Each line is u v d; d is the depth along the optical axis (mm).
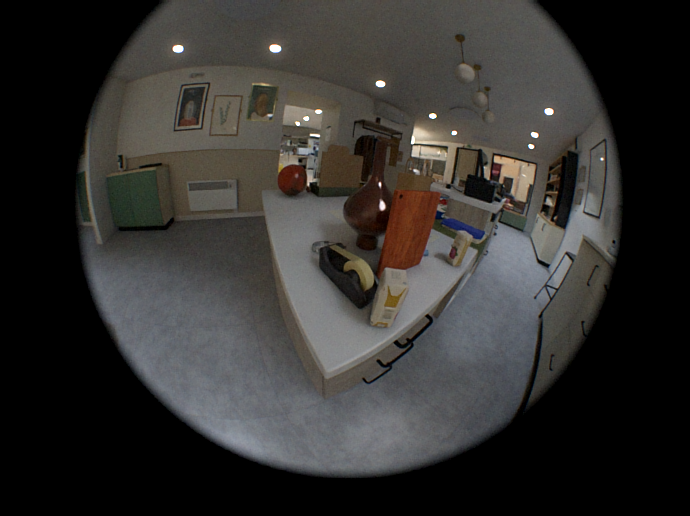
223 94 1469
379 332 200
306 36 1050
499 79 933
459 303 1000
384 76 1835
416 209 316
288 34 981
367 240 437
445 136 4497
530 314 593
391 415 268
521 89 825
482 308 888
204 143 1546
